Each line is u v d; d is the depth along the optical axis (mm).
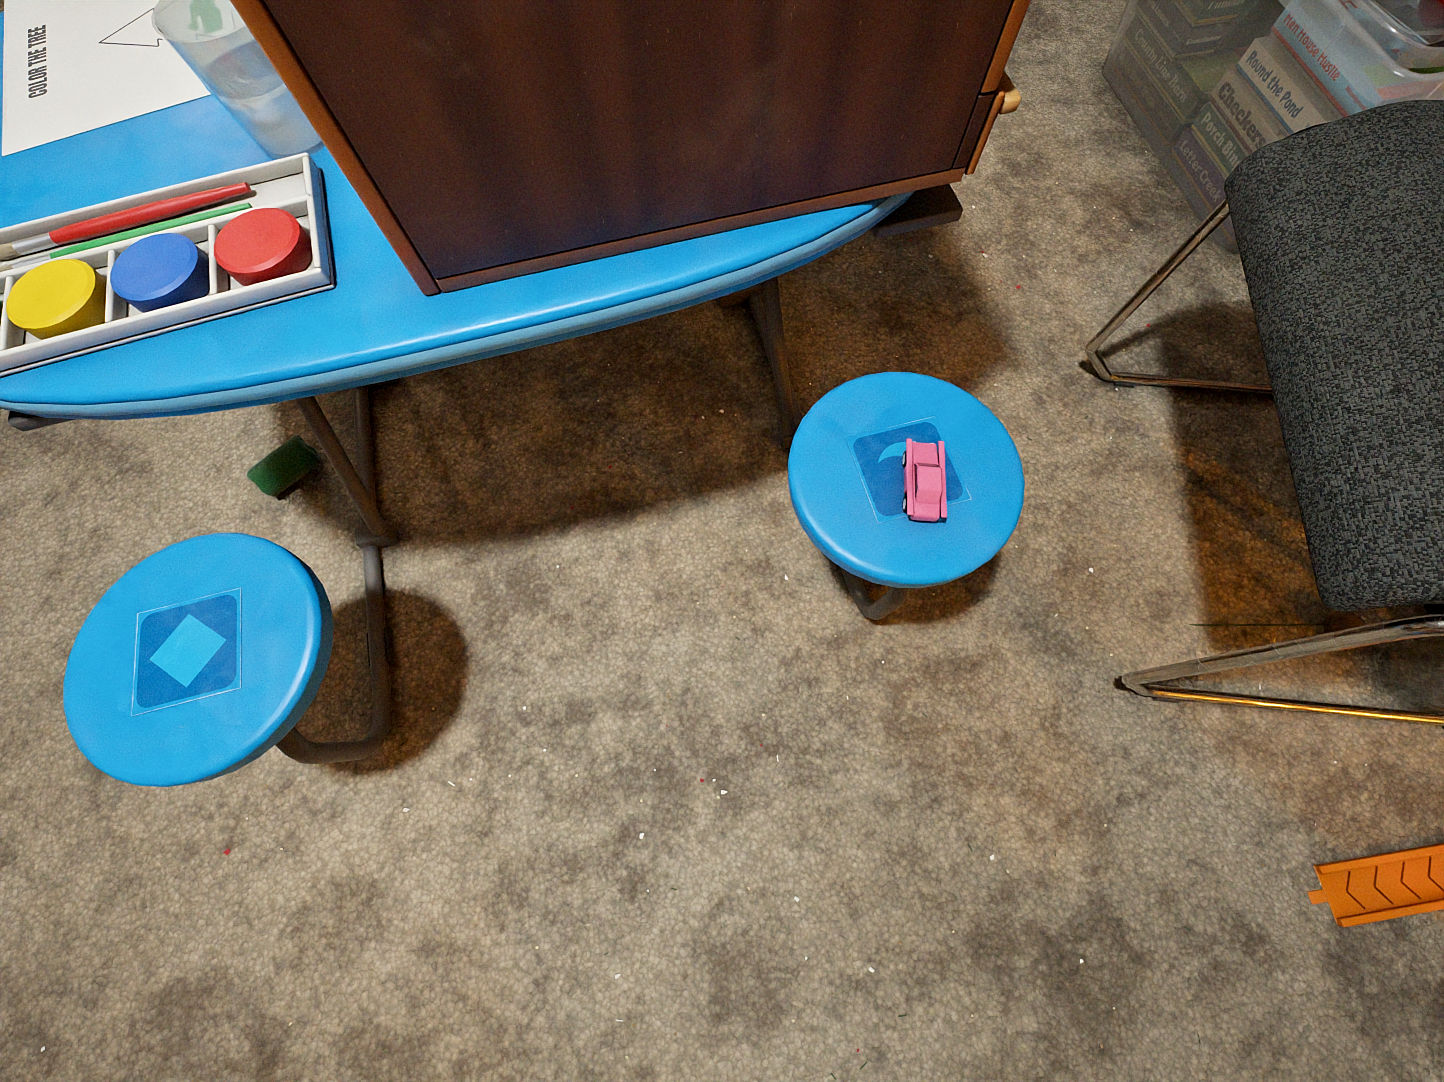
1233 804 754
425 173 329
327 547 888
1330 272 517
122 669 514
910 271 1044
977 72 358
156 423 965
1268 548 866
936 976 698
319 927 723
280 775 782
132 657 517
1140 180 1109
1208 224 686
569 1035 684
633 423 951
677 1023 687
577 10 279
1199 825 747
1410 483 444
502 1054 679
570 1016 690
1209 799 757
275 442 950
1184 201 1089
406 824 761
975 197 1100
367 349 392
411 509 907
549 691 814
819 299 1027
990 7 326
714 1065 673
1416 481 442
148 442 954
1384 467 455
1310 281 523
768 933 716
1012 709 798
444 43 277
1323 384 495
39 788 781
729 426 947
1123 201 1091
